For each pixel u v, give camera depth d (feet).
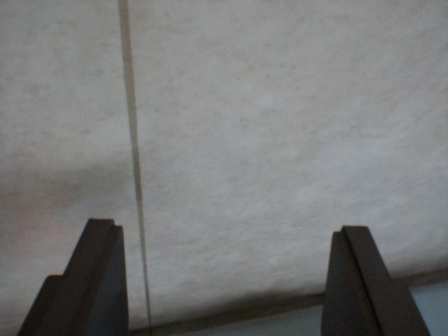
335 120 0.747
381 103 0.735
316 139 0.783
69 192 0.758
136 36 0.521
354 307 0.314
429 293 1.570
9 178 0.692
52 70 0.536
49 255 0.936
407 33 0.612
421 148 0.891
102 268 0.328
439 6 0.583
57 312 0.285
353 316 0.316
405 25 0.598
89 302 0.299
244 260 1.200
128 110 0.622
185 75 0.589
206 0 0.501
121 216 0.863
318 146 0.804
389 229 1.237
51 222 0.827
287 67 0.617
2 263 0.921
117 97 0.596
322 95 0.685
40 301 0.332
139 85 0.587
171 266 1.127
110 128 0.645
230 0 0.507
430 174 0.999
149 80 0.583
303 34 0.573
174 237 0.991
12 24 0.475
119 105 0.610
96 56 0.533
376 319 0.292
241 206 0.935
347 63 0.637
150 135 0.677
